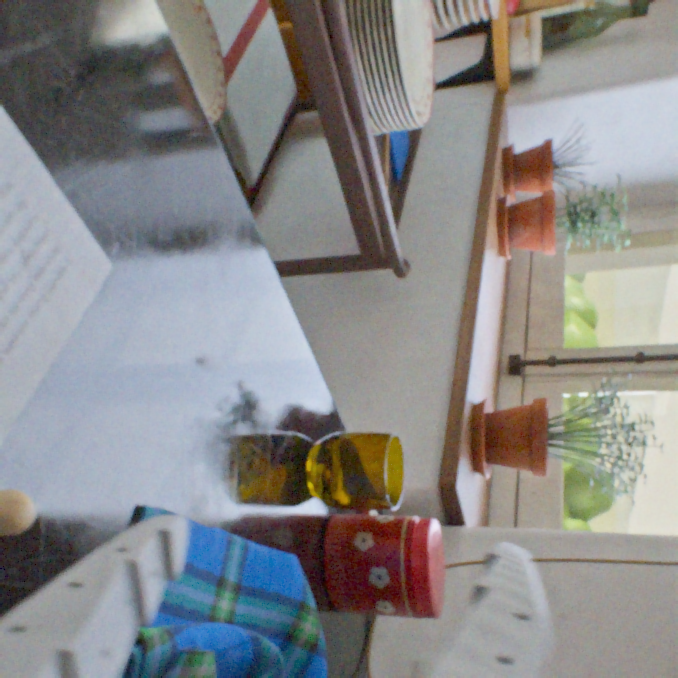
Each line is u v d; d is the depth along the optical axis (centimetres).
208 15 104.6
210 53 105.9
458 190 129.9
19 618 8.9
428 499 88.3
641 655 75.7
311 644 55.0
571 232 129.6
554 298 147.7
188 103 43.6
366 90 90.7
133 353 37.8
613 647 76.9
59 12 33.0
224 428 47.7
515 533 88.0
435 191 131.6
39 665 8.2
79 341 33.8
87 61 34.8
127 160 37.6
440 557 69.2
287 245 132.1
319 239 130.8
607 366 130.8
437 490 88.6
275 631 52.6
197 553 43.5
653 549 82.4
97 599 9.3
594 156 152.3
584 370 131.5
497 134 133.4
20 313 30.2
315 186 143.4
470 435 95.7
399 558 64.5
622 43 148.6
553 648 78.3
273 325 55.6
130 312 37.6
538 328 143.1
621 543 83.7
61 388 32.6
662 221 154.8
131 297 37.7
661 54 141.9
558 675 76.5
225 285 47.9
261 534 53.4
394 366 104.2
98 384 35.1
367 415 99.1
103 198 35.6
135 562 10.2
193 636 40.0
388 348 107.1
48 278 31.8
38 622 8.9
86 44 34.7
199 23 103.1
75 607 9.2
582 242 158.6
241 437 50.1
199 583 43.8
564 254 156.0
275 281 56.0
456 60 163.3
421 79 102.6
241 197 50.3
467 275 114.5
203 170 45.2
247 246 51.2
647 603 78.8
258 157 133.8
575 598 81.1
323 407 67.0
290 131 161.4
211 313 46.0
